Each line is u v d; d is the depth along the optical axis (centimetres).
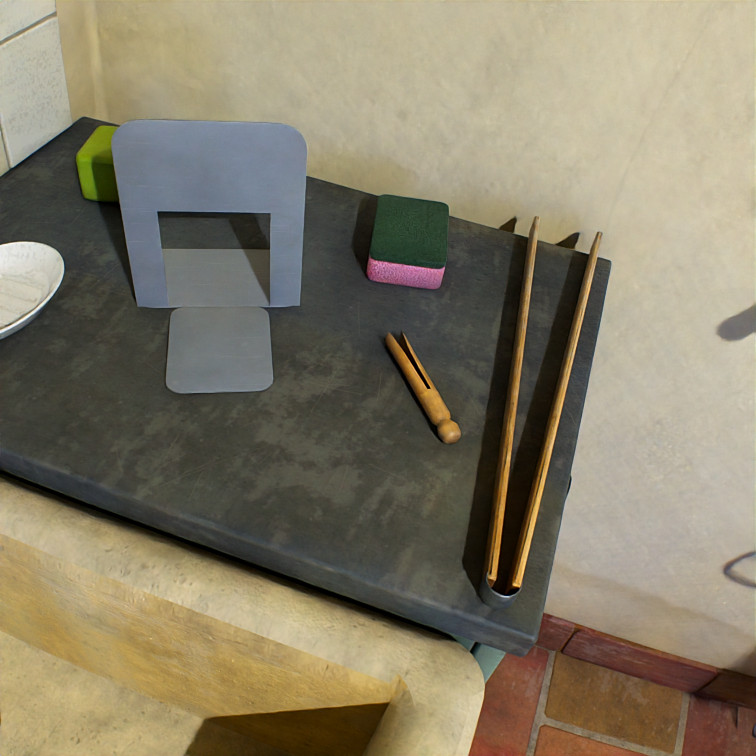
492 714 122.2
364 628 42.5
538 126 65.6
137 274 54.3
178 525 45.6
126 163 47.3
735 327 73.6
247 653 42.9
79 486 46.2
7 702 53.7
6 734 51.9
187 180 48.9
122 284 58.5
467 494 48.1
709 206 65.6
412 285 62.2
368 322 58.8
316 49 67.0
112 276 59.1
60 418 48.6
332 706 44.6
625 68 59.5
